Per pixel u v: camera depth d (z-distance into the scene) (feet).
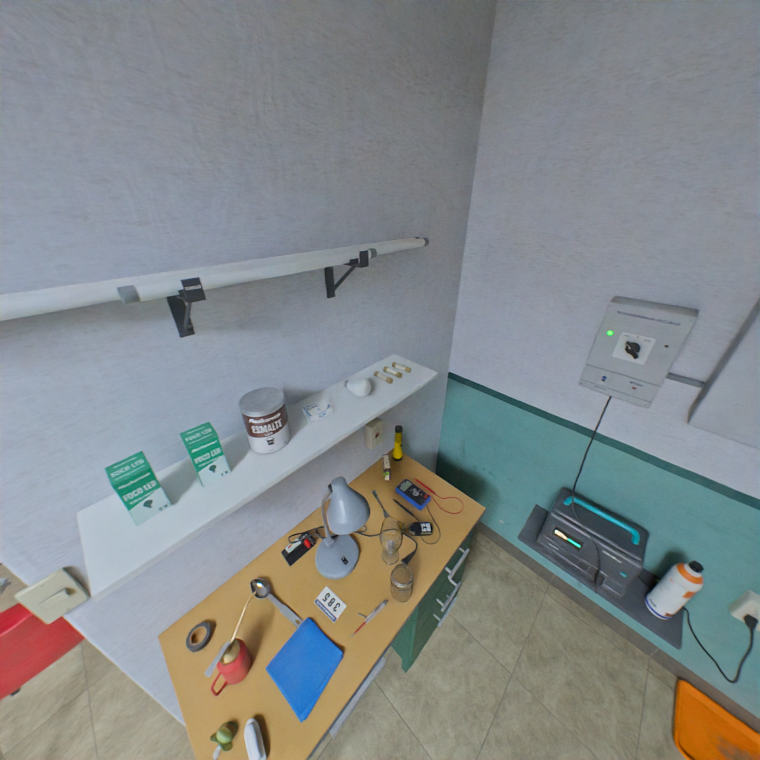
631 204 3.093
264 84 1.989
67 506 1.996
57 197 1.522
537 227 3.744
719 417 2.942
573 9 2.894
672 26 2.541
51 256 1.574
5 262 1.474
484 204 4.078
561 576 5.408
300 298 2.740
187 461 2.424
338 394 3.244
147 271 1.882
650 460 3.791
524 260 3.982
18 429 1.704
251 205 2.182
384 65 2.560
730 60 2.408
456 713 4.239
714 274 2.870
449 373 5.543
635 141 2.919
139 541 1.865
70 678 4.536
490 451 5.524
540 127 3.379
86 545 1.843
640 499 4.036
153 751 3.944
